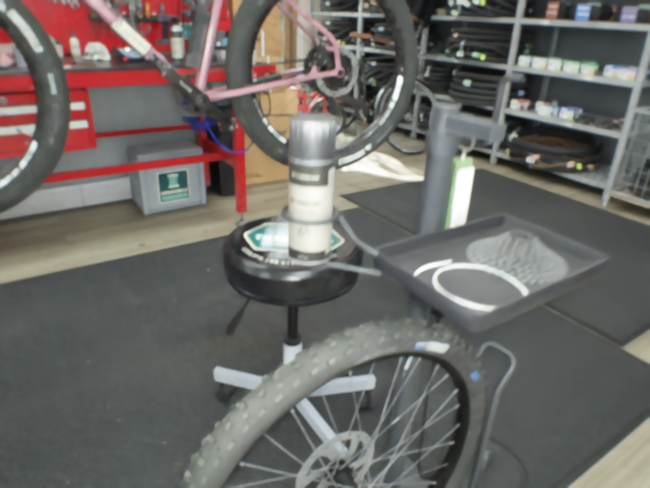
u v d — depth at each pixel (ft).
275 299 3.592
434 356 2.734
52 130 4.258
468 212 10.318
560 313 6.837
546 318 6.684
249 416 2.124
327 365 2.244
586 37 12.816
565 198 11.424
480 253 2.406
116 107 9.489
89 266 7.552
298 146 2.046
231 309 6.614
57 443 4.436
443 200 2.470
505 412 5.029
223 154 9.298
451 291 2.094
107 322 6.220
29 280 7.090
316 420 4.337
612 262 8.369
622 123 11.818
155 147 9.577
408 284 2.080
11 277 7.191
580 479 4.311
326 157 2.071
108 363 5.497
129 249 8.192
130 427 4.659
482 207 10.632
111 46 8.969
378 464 4.386
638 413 5.054
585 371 5.668
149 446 4.464
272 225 4.224
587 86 13.090
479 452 3.323
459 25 16.245
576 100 13.438
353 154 5.757
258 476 4.222
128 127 9.763
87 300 6.669
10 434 4.498
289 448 4.516
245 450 2.140
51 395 4.993
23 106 6.612
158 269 7.552
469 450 3.328
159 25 9.291
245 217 9.664
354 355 2.307
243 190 9.019
